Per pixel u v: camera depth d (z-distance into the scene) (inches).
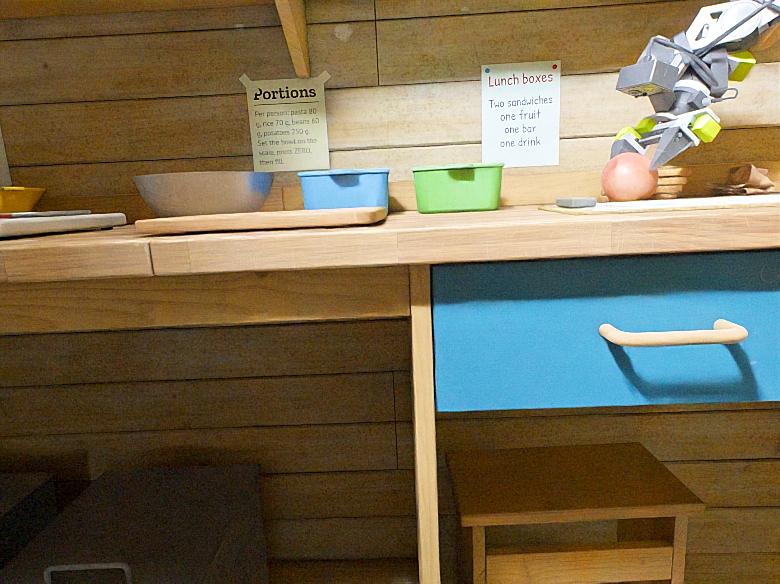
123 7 34.75
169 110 37.14
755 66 35.72
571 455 35.36
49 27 36.19
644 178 27.73
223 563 29.54
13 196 32.43
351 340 40.38
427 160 37.45
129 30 36.13
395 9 35.46
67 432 42.52
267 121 37.06
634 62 35.83
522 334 18.86
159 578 26.49
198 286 18.96
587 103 36.43
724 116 36.42
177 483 35.49
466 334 18.91
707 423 41.15
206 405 41.77
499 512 29.47
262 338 40.51
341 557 44.38
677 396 19.22
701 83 28.17
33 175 38.30
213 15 35.79
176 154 37.76
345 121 37.03
